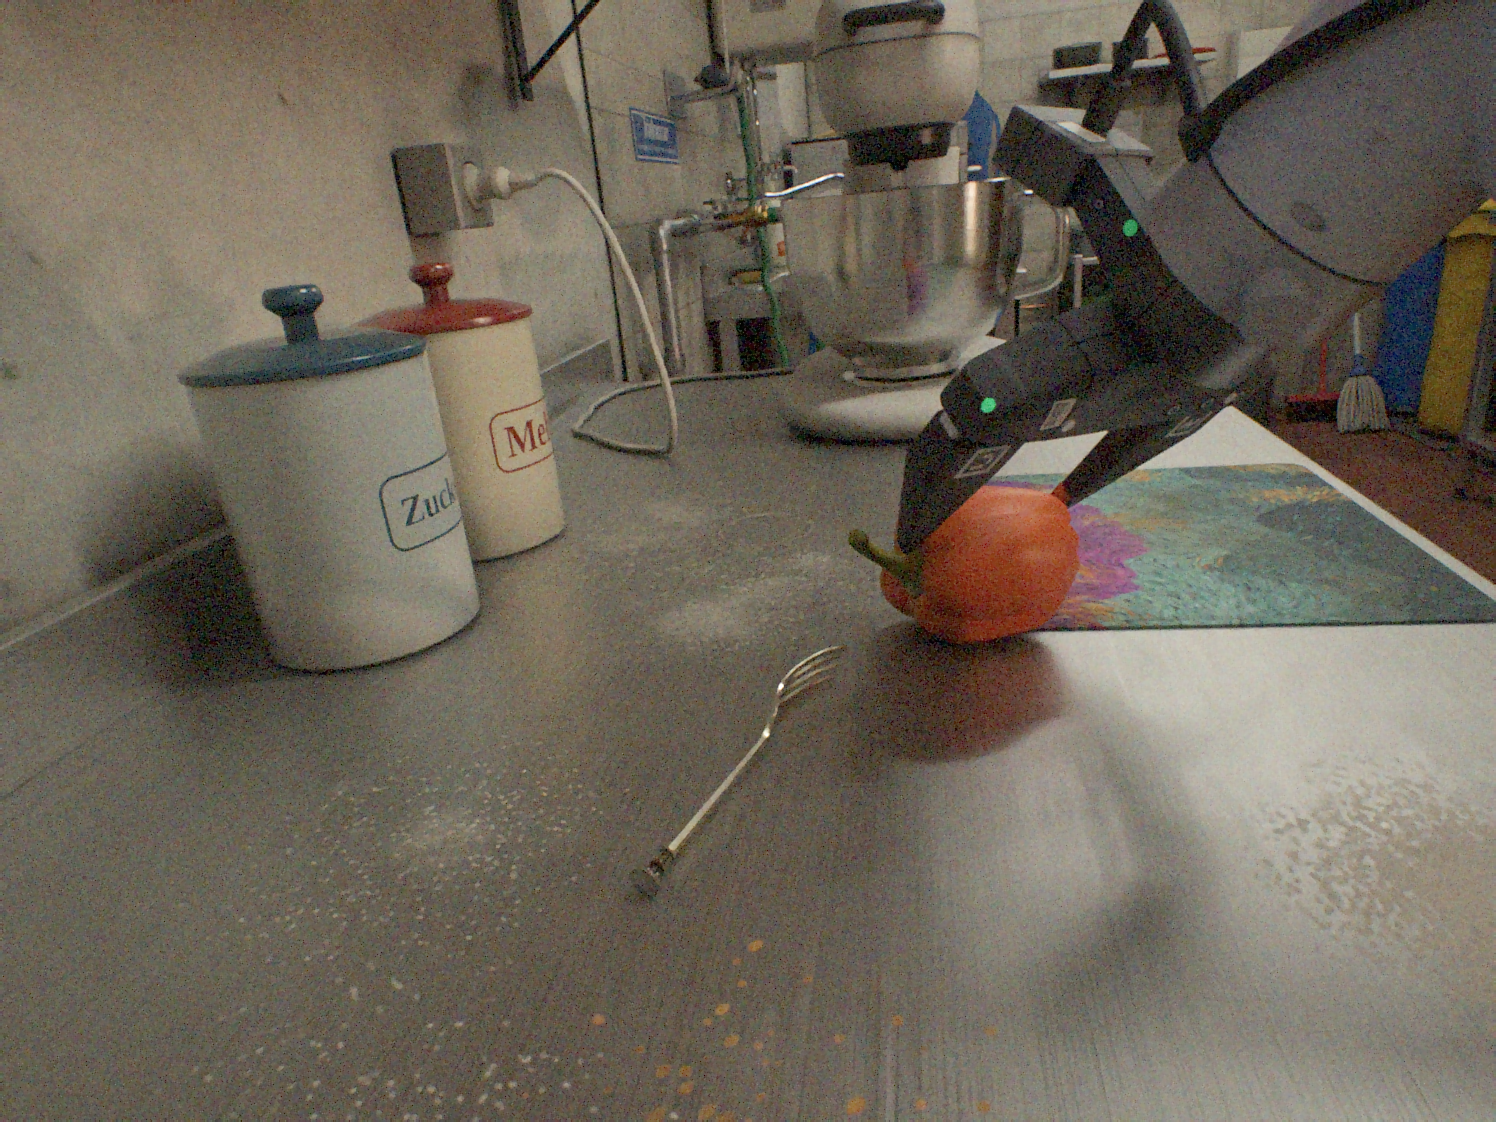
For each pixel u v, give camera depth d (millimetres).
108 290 491
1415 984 246
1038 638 449
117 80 500
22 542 438
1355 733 353
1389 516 552
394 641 488
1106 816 322
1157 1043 237
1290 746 349
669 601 534
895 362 826
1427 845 293
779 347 1824
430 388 494
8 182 438
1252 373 372
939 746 371
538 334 1053
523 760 390
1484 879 277
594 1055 250
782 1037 249
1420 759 335
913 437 803
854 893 298
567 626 515
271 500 452
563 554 626
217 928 311
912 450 355
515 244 999
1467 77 231
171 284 533
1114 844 308
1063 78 3634
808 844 322
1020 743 368
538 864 326
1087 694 397
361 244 719
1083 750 359
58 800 395
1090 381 318
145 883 337
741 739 390
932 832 322
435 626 502
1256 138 272
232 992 283
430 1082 247
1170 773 341
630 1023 258
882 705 405
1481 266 3197
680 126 1717
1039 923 279
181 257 541
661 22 1604
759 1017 256
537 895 311
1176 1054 234
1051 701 395
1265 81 262
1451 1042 230
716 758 378
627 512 701
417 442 479
